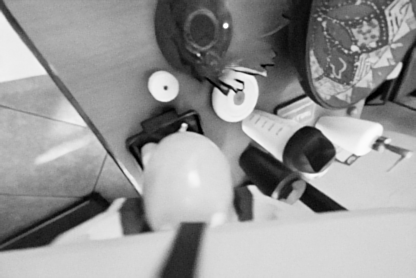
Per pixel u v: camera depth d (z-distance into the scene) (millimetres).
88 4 196
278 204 89
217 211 89
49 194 948
